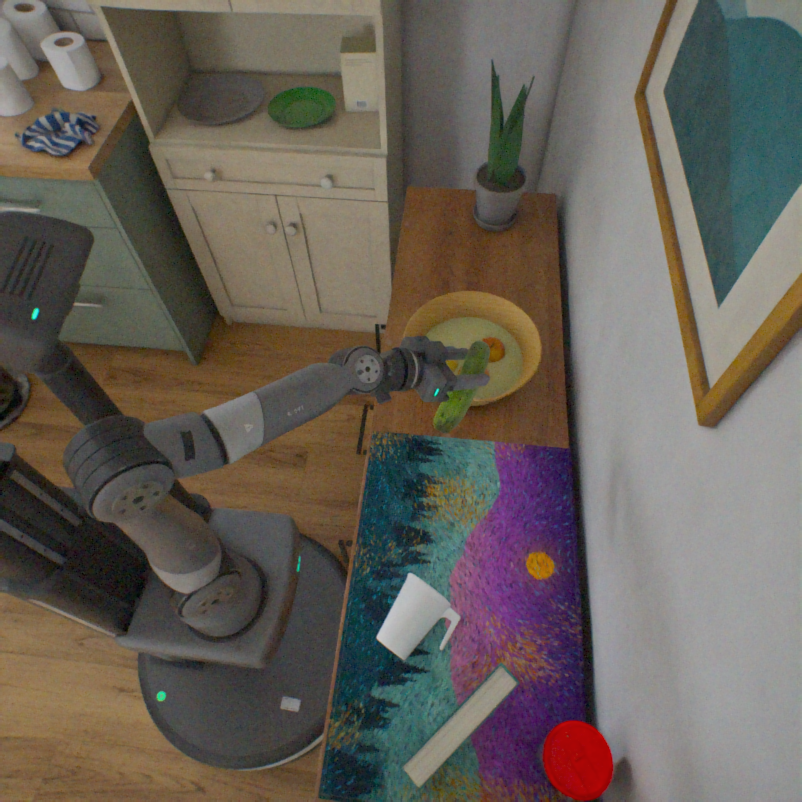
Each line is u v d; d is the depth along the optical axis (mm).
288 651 1460
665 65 802
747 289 535
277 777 1526
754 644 488
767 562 480
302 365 2245
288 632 1484
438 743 679
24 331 563
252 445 735
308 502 1940
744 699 497
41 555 825
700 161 662
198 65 1820
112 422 640
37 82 1695
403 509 1079
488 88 1821
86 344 2320
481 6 1621
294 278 2049
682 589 638
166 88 1689
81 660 1688
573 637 956
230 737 1359
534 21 1639
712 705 549
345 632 967
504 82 1799
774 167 503
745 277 540
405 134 1986
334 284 2063
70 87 1670
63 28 1799
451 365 1184
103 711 1616
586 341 1163
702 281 635
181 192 1781
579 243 1307
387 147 1599
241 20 1690
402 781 853
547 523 1060
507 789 845
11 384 2138
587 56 1376
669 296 748
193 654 1053
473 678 926
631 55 1002
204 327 2280
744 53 578
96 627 1067
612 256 1030
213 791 1511
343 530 1886
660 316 774
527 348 1191
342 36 1701
